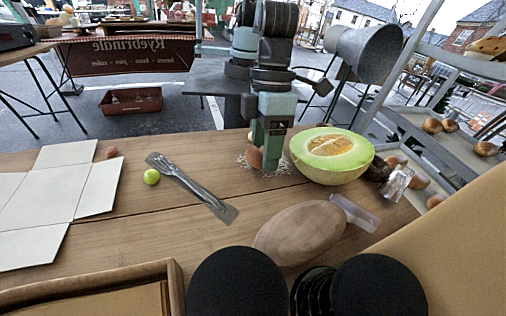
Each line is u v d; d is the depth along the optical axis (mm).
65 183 249
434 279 112
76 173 266
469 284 92
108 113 1599
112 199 236
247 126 849
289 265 166
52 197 227
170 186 281
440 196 558
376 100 559
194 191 281
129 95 1887
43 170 257
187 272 197
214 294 89
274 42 209
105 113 1588
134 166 300
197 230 236
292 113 240
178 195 272
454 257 100
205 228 240
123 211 238
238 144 384
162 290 157
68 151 290
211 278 96
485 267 85
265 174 329
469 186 92
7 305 124
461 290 96
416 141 1347
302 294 181
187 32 1494
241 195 291
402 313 88
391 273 105
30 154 279
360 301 103
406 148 819
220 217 255
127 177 281
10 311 132
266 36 208
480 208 86
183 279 191
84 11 4378
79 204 229
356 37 1150
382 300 95
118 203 245
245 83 633
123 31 1338
